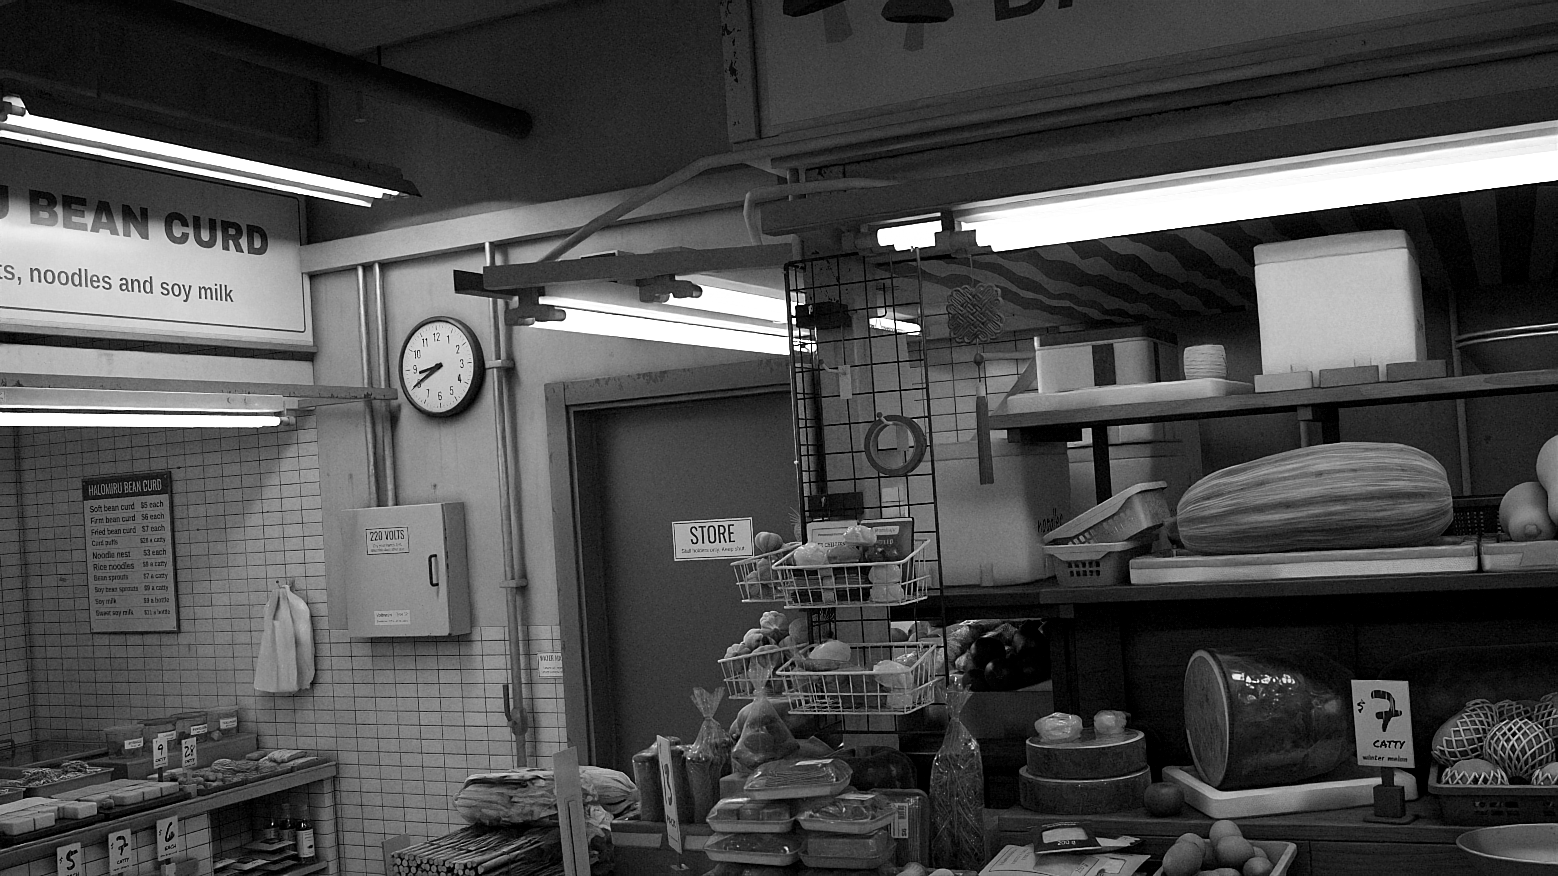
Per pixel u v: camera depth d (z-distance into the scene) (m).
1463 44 2.274
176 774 5.257
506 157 5.249
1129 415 2.611
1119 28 2.467
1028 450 2.956
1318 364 2.519
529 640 5.217
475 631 5.317
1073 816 2.424
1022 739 3.156
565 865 2.422
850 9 2.675
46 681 6.303
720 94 4.882
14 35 4.448
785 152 2.649
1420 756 2.489
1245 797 2.319
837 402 2.784
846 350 2.775
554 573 5.170
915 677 2.551
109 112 4.038
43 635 6.309
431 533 5.247
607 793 2.943
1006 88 2.552
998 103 2.543
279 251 5.469
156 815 4.832
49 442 6.283
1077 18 2.497
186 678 5.938
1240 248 2.902
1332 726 2.369
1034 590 2.756
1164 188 2.190
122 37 4.816
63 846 4.479
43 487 6.301
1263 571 2.362
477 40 5.302
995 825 2.518
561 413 5.120
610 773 2.978
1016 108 2.482
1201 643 2.834
